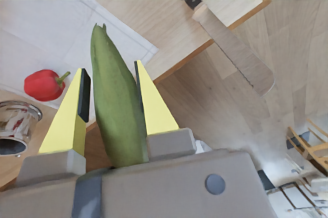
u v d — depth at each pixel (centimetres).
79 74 9.9
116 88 9.3
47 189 5.4
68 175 6.9
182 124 211.3
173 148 7.2
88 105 9.8
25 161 7.1
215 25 25.7
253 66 18.9
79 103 8.9
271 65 168.3
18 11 34.2
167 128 7.9
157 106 8.6
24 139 44.7
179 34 44.4
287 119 263.2
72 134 7.9
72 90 9.3
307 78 196.7
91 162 230.8
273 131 284.2
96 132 186.2
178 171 5.5
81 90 9.3
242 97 196.5
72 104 8.8
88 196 5.1
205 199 5.1
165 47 46.2
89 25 38.3
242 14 44.1
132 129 11.1
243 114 224.1
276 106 227.4
